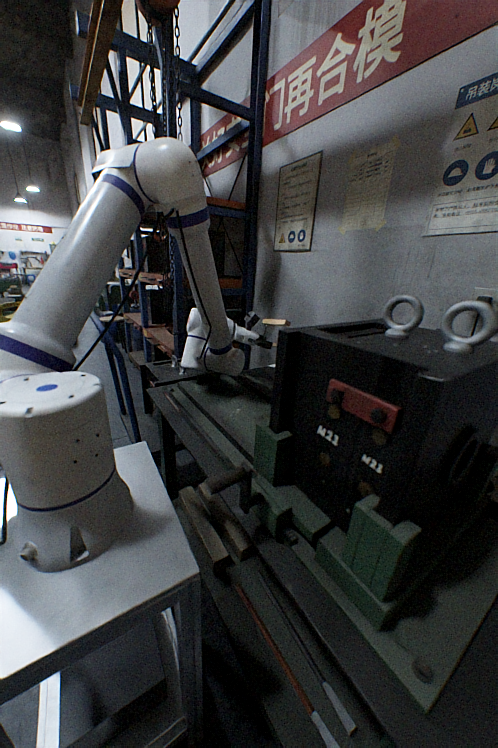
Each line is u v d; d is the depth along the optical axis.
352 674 0.330
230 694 0.790
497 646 0.361
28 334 0.508
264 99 1.566
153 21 0.986
